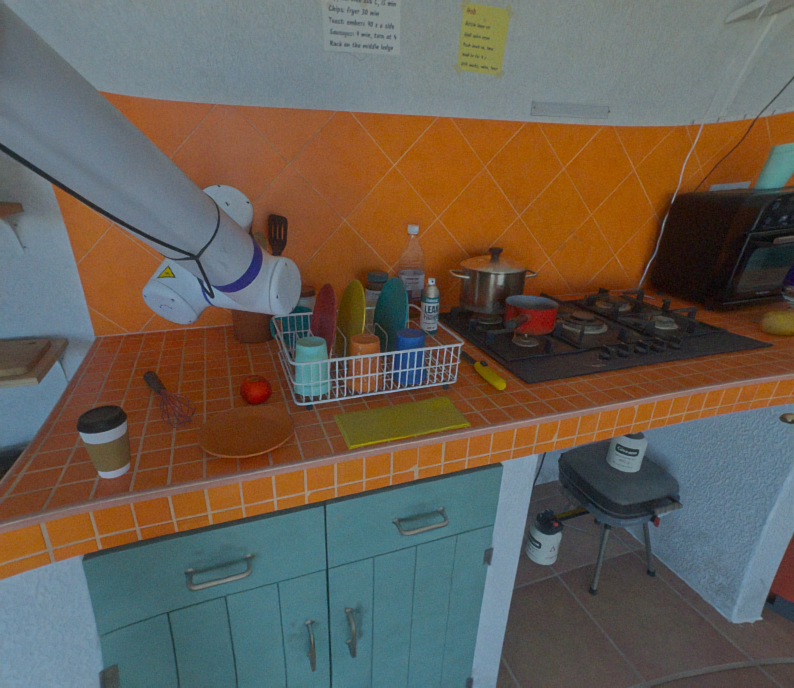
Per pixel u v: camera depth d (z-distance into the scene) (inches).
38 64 15.24
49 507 26.56
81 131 16.34
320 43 46.81
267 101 47.18
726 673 57.67
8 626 28.70
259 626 34.67
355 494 33.38
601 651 57.29
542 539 62.37
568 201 63.47
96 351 46.52
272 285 29.04
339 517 33.14
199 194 22.23
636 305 60.21
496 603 45.44
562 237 65.44
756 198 57.75
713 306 62.64
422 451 33.73
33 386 50.25
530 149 58.59
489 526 39.24
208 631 33.12
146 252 48.47
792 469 53.65
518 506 40.76
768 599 66.79
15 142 15.84
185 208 21.24
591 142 61.14
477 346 49.47
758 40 64.02
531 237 63.71
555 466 85.09
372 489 33.91
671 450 66.08
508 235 62.35
